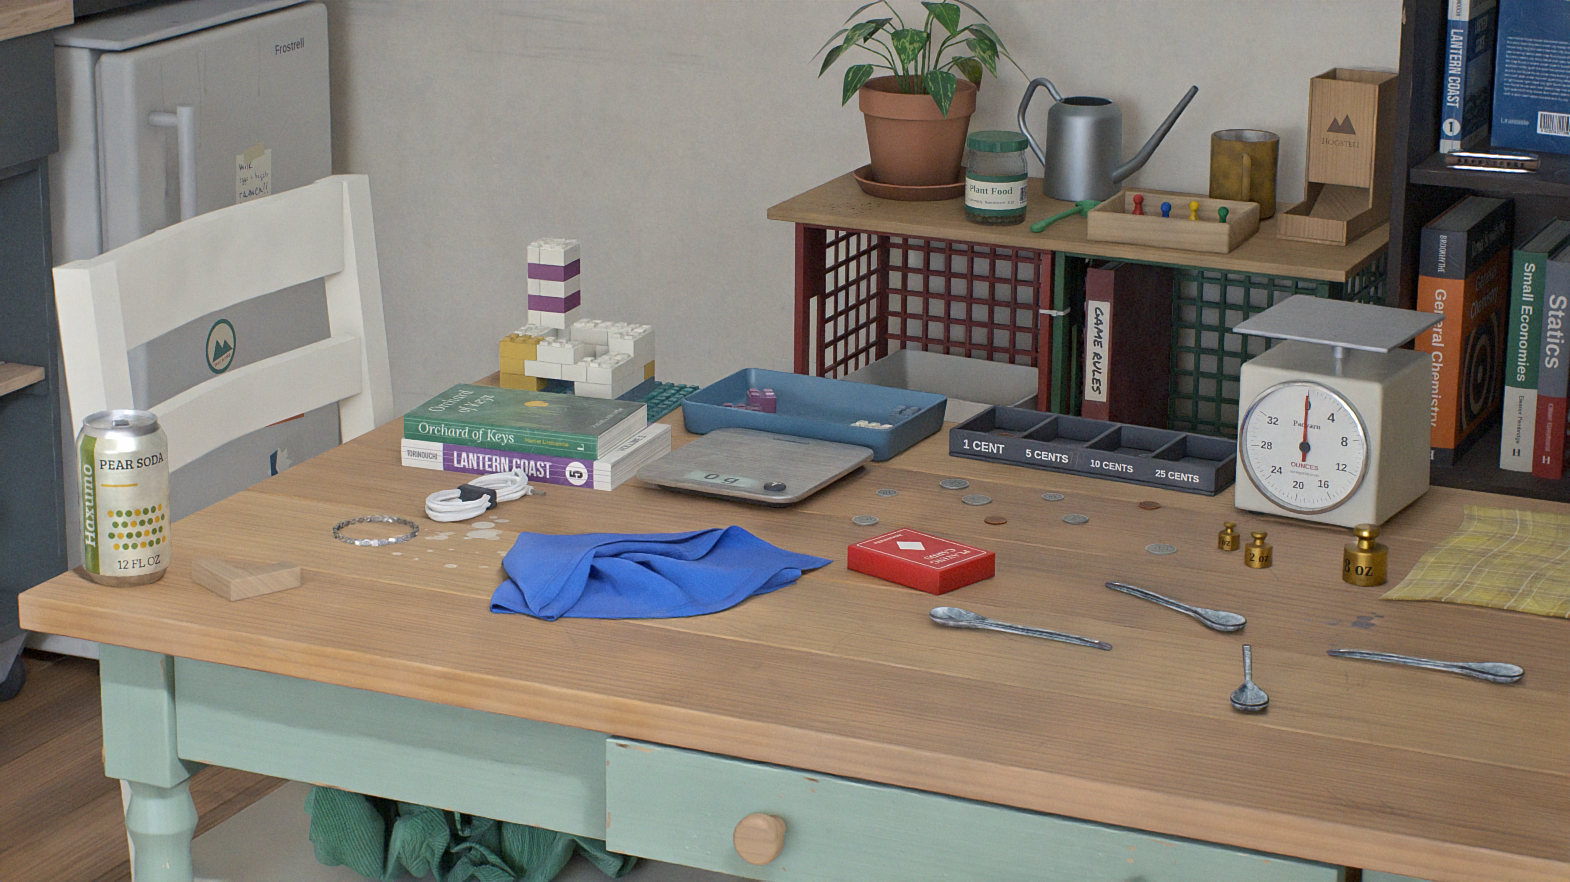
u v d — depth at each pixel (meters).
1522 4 3.969
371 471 2.907
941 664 2.466
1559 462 3.965
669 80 4.636
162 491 2.606
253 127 4.574
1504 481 3.959
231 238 2.884
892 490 2.865
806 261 4.250
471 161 4.796
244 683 2.583
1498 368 4.163
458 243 4.838
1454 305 3.960
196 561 2.621
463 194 4.815
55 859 3.998
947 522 2.787
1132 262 4.061
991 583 2.640
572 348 3.057
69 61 4.334
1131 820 2.250
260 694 2.579
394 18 4.792
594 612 2.561
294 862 2.835
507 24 4.719
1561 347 3.929
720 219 4.655
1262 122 4.303
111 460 2.577
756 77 4.581
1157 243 4.023
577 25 4.674
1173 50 4.329
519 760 2.496
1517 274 3.944
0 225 4.355
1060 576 2.658
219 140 4.503
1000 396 4.404
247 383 2.906
